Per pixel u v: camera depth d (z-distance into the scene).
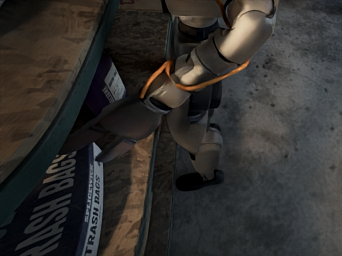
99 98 0.609
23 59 0.299
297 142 1.309
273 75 1.579
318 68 1.707
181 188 1.041
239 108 1.369
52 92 0.279
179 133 0.660
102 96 0.611
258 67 1.596
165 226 0.863
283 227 1.044
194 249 0.936
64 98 0.287
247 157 1.202
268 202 1.094
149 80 0.403
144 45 0.866
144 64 0.815
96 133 0.422
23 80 0.284
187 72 0.395
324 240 1.044
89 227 0.491
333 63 1.772
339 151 1.328
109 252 0.515
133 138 0.447
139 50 0.848
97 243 0.515
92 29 0.350
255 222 1.034
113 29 0.884
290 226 1.052
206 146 0.793
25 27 0.327
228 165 1.160
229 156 1.188
